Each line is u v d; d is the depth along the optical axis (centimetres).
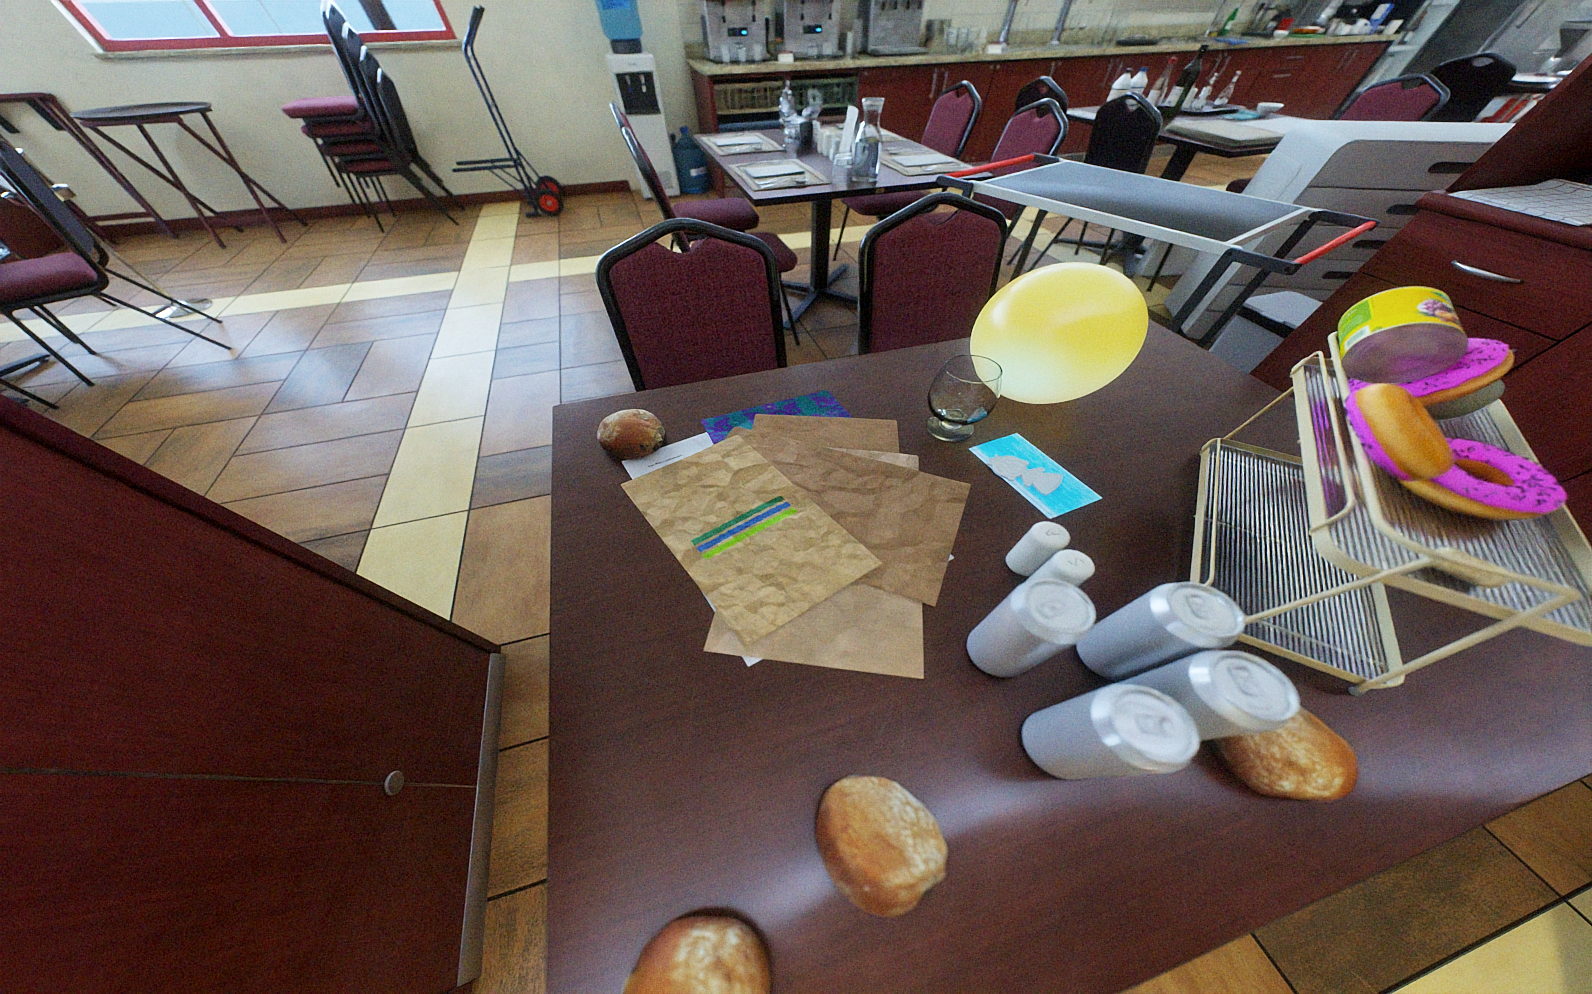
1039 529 51.9
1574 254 98.4
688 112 378.3
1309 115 463.5
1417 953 84.1
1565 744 44.0
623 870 38.6
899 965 34.7
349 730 74.9
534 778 104.6
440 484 167.7
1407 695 47.2
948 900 37.1
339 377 215.6
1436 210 112.2
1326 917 87.5
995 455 70.9
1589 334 99.4
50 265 195.6
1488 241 107.9
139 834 48.0
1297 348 146.0
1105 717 32.9
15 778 41.4
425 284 283.5
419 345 234.3
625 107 347.0
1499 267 107.5
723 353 113.3
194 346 236.5
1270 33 416.1
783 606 54.6
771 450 72.7
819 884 37.8
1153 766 31.1
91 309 266.3
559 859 39.1
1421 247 117.3
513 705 115.4
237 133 321.2
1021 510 64.4
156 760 51.0
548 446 181.0
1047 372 68.9
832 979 34.2
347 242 333.4
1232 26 433.3
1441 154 158.4
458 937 83.8
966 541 60.9
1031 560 53.9
